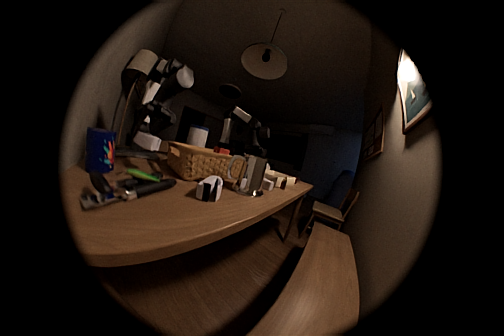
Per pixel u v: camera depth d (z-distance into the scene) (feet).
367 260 0.956
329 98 5.798
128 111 2.951
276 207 0.961
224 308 1.021
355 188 3.591
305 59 3.641
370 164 2.536
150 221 0.345
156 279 1.068
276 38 2.949
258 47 1.737
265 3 1.388
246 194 1.010
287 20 1.948
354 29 1.110
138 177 0.503
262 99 9.112
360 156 3.969
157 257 0.255
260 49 1.843
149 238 0.269
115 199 0.303
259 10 1.728
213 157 1.090
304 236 3.823
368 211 1.814
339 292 0.619
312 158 11.018
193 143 1.634
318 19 1.470
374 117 2.418
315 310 0.471
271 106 10.046
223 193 0.932
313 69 4.069
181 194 0.680
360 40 1.373
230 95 7.191
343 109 6.171
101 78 0.591
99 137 0.354
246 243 2.980
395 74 0.685
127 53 0.934
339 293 0.605
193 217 0.497
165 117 0.808
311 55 3.274
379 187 1.632
